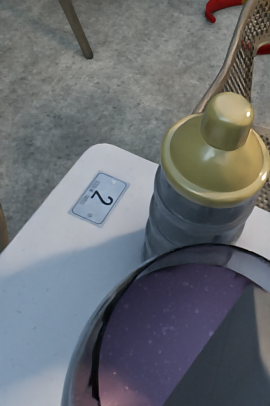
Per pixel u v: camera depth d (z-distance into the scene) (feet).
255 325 0.176
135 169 1.548
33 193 3.989
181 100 5.281
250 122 0.909
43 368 1.075
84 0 6.268
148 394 0.611
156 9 6.523
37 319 1.147
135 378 0.621
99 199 1.430
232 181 0.937
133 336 0.658
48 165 4.231
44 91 4.884
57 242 1.302
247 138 0.959
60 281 1.226
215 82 2.397
